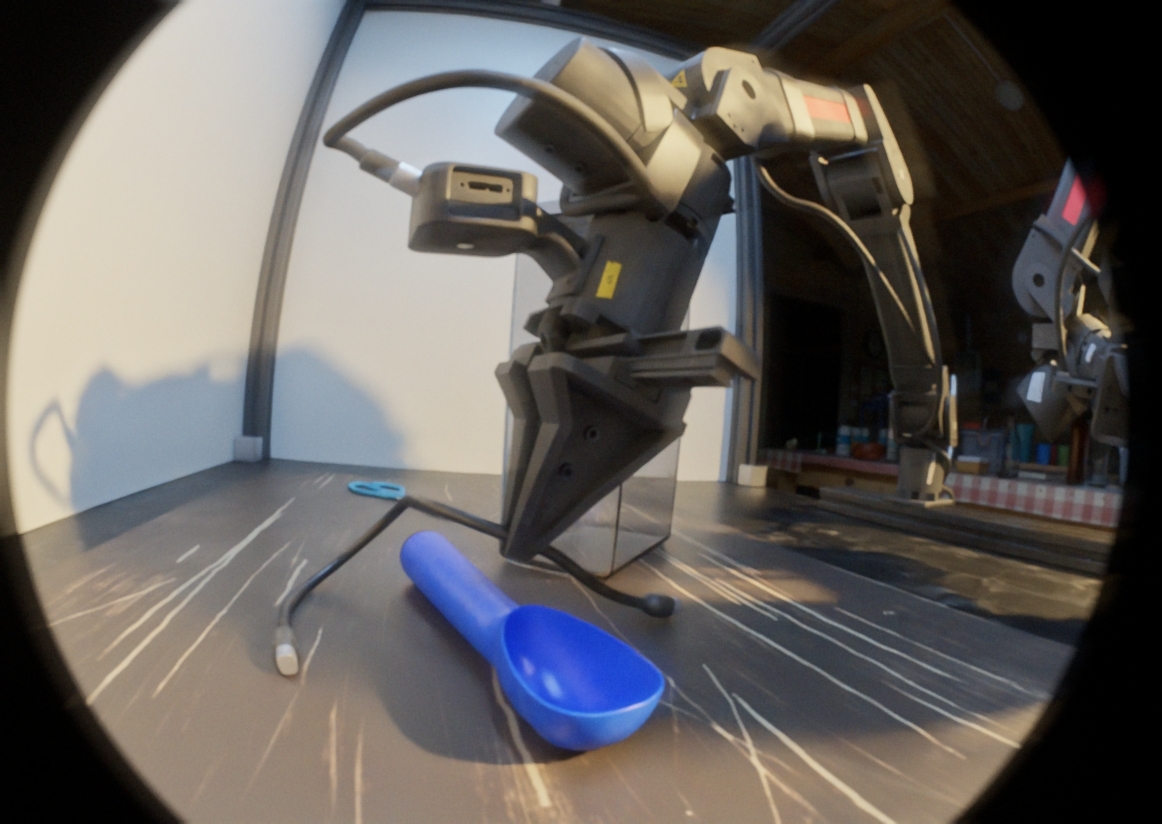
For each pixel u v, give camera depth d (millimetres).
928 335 418
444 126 777
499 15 778
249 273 626
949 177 2327
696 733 145
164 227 349
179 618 163
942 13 1148
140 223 301
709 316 915
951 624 208
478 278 803
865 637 213
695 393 909
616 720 121
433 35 759
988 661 154
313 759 107
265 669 149
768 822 93
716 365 143
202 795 72
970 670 152
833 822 86
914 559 357
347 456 753
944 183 2412
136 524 264
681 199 206
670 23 1756
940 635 197
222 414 582
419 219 171
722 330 145
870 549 403
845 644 208
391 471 735
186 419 466
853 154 373
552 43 823
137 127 244
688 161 198
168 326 399
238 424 650
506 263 814
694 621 252
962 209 2462
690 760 129
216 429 562
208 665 137
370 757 116
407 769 114
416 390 781
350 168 737
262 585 229
